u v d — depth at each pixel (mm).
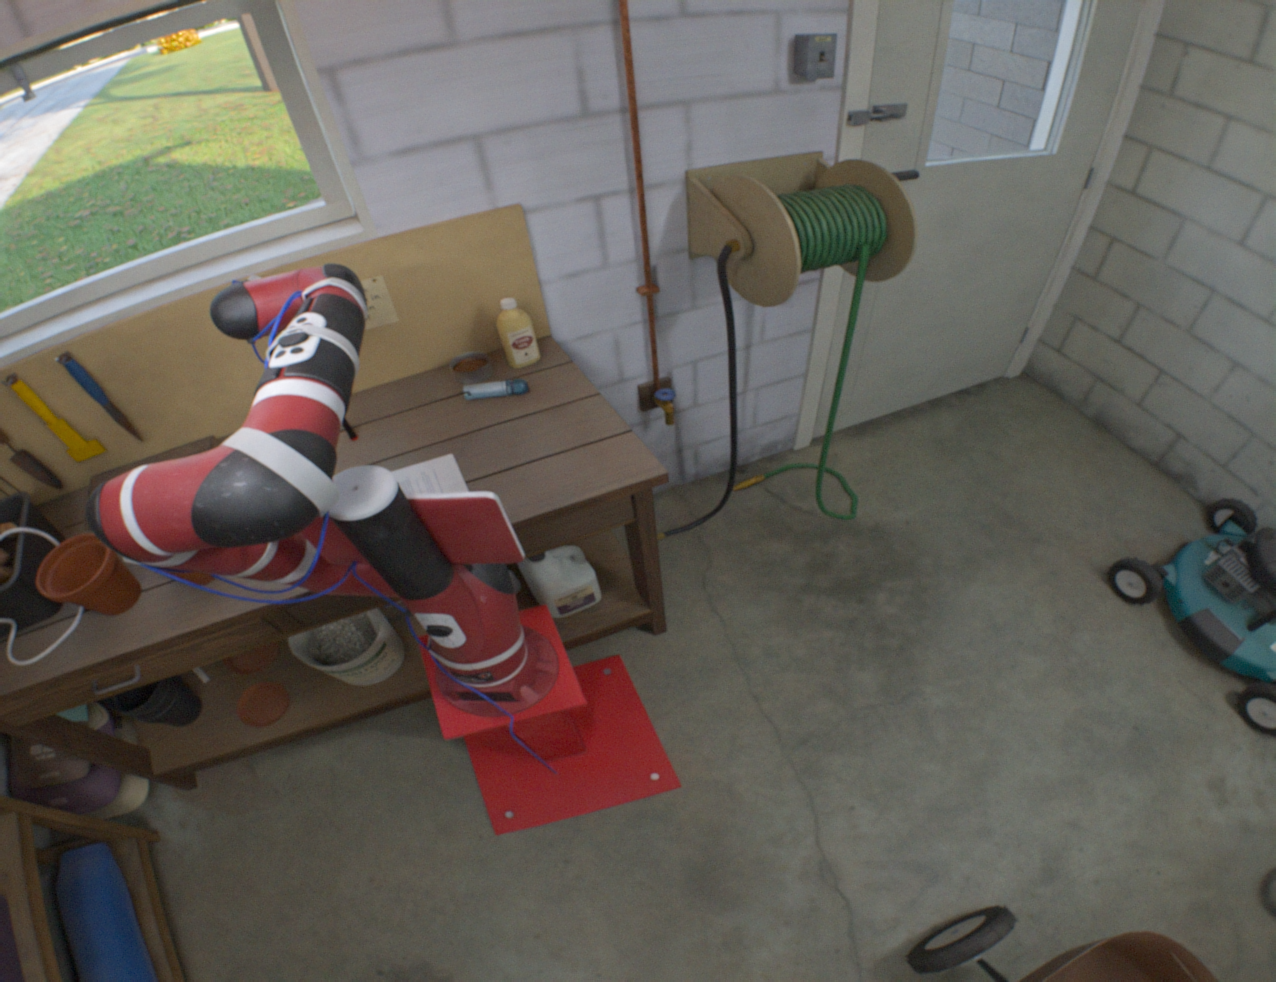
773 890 1376
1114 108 1538
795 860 1423
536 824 1513
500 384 1348
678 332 1692
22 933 860
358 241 1153
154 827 1499
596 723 1698
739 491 2242
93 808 1379
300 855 1464
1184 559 1766
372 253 1167
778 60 1139
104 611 1011
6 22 563
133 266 1066
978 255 1887
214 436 1340
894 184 1197
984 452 2303
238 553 694
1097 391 2312
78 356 1049
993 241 1858
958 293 2008
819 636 1850
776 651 1827
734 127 1246
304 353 630
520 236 1268
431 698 1780
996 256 1924
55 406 1100
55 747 1162
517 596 1779
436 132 1036
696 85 1135
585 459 1232
